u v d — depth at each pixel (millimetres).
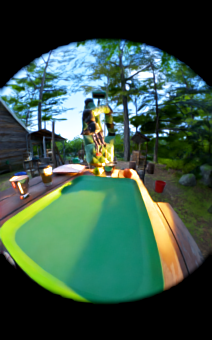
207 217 651
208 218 624
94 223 167
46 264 63
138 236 129
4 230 73
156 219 168
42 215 168
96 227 156
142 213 185
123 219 179
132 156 6281
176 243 276
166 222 446
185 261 158
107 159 999
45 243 99
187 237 282
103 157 972
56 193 270
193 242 232
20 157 4097
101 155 960
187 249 213
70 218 176
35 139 5171
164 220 468
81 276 59
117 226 159
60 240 114
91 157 937
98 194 299
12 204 175
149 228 130
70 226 152
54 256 81
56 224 150
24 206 185
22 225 118
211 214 657
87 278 57
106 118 773
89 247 109
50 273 51
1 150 2625
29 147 4769
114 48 1361
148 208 213
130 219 177
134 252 98
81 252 98
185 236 294
